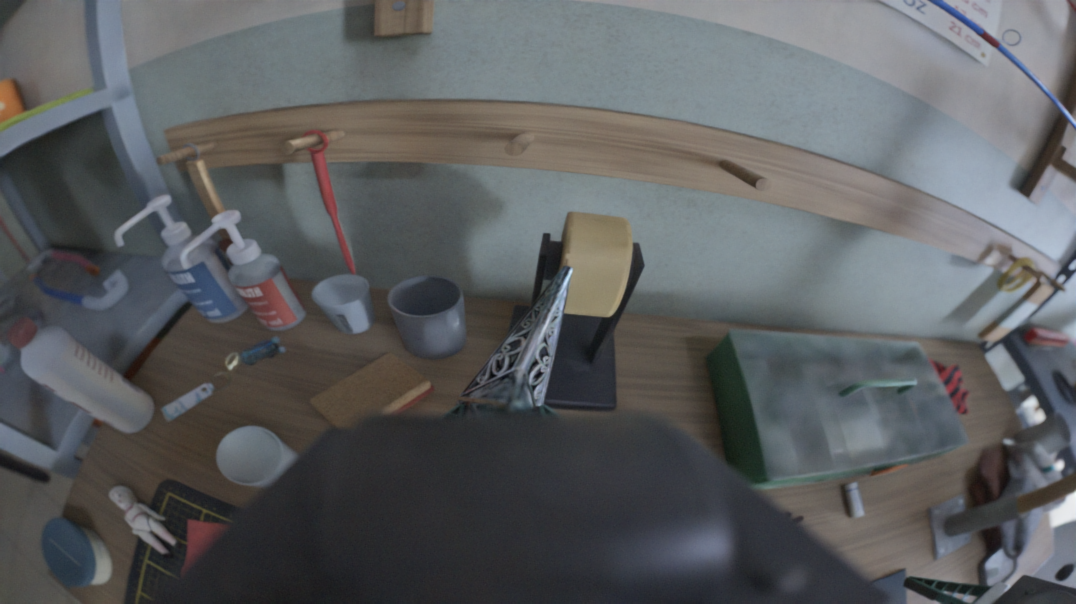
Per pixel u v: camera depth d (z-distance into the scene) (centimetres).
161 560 13.5
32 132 11.1
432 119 26.3
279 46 21.2
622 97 25.5
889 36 14.7
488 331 42.1
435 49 22.8
